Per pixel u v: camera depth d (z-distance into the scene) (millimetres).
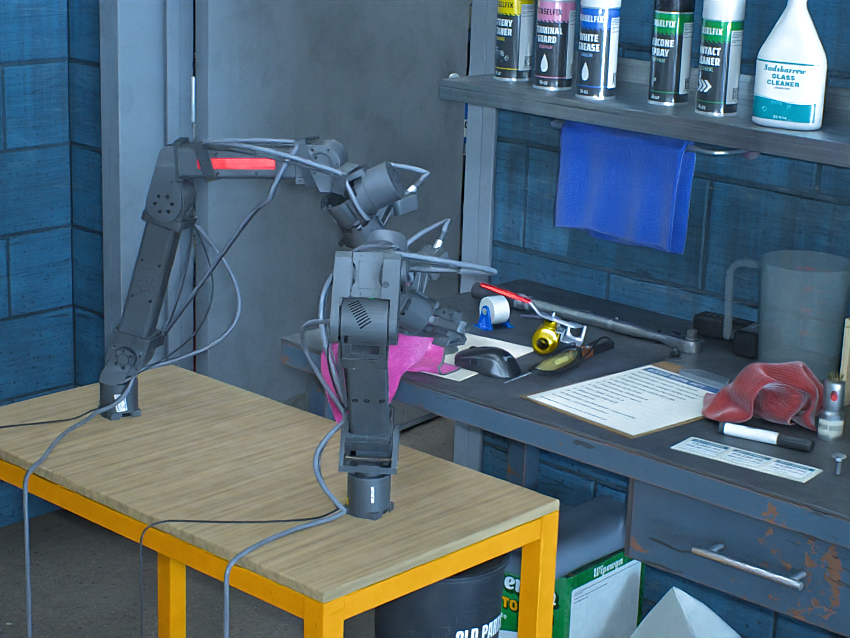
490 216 3352
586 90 2865
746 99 2925
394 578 2297
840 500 2265
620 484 3263
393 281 2233
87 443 2692
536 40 2957
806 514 2257
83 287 4314
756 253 2974
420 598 2887
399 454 2692
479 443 3475
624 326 2970
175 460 2634
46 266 4274
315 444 2723
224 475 2580
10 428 2746
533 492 2557
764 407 2541
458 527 2418
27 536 2597
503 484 2584
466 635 2911
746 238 2982
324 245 4662
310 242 4613
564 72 2949
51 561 4151
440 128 4985
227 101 4257
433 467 2643
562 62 2943
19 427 2752
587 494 3323
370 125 4724
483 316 2996
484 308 2989
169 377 3025
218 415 2840
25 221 4201
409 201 2725
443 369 2744
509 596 3116
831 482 2327
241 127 4314
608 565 3117
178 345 4341
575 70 3159
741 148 2649
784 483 2318
